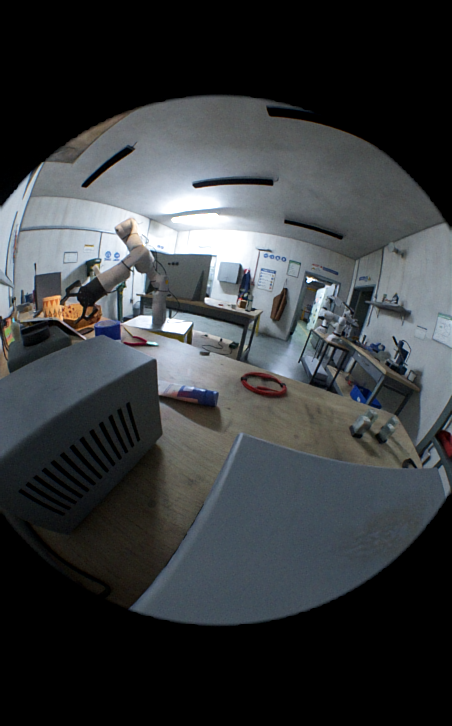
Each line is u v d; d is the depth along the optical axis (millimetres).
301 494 57
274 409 355
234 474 69
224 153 709
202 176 1248
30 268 985
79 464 82
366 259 2033
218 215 2604
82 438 87
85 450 90
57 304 412
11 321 254
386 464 179
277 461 78
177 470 191
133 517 109
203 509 51
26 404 57
